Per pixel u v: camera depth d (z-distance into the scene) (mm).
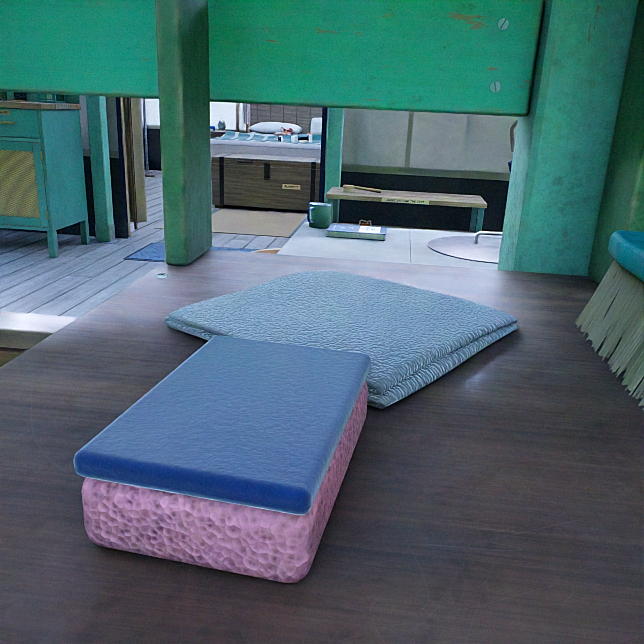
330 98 532
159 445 174
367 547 186
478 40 505
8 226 3703
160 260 3793
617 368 321
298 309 357
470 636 157
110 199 4154
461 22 502
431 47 510
